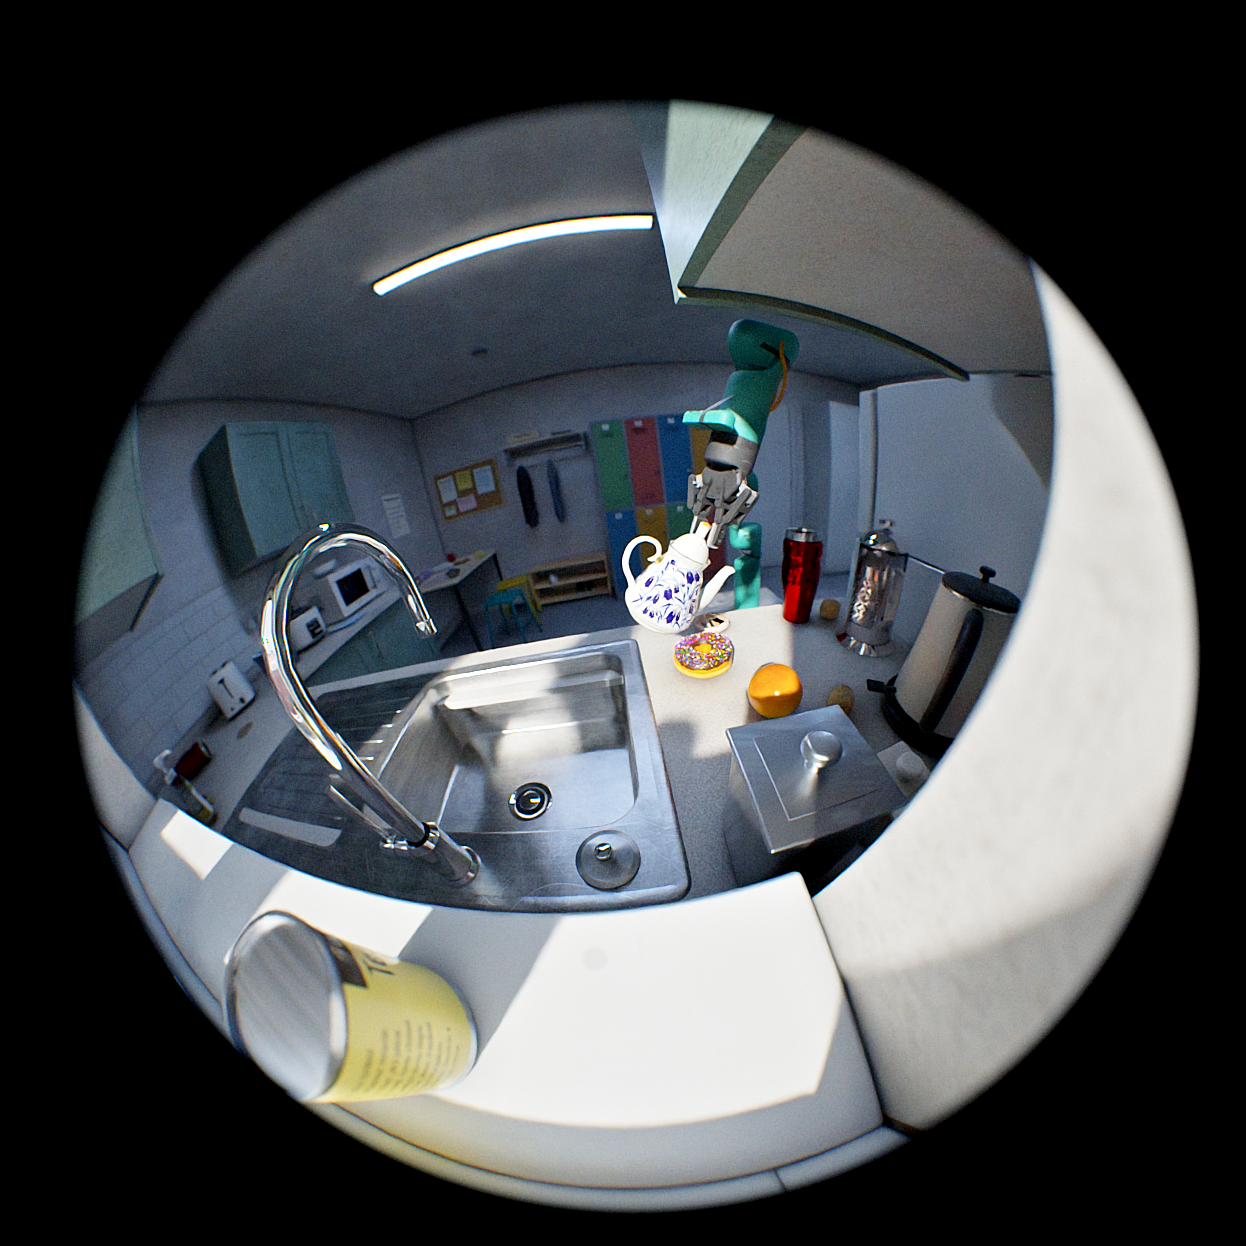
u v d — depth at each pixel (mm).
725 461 370
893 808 144
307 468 955
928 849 50
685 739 414
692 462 2568
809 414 2561
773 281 140
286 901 91
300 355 534
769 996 74
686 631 665
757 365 346
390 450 2024
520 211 331
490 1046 58
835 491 2720
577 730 690
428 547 2798
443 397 2047
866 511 579
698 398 2562
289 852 242
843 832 153
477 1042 59
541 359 1873
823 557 3189
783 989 76
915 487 416
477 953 99
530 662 633
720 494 403
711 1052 57
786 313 184
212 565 591
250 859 106
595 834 302
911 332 152
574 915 120
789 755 198
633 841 292
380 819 360
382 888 234
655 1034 68
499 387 2277
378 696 605
